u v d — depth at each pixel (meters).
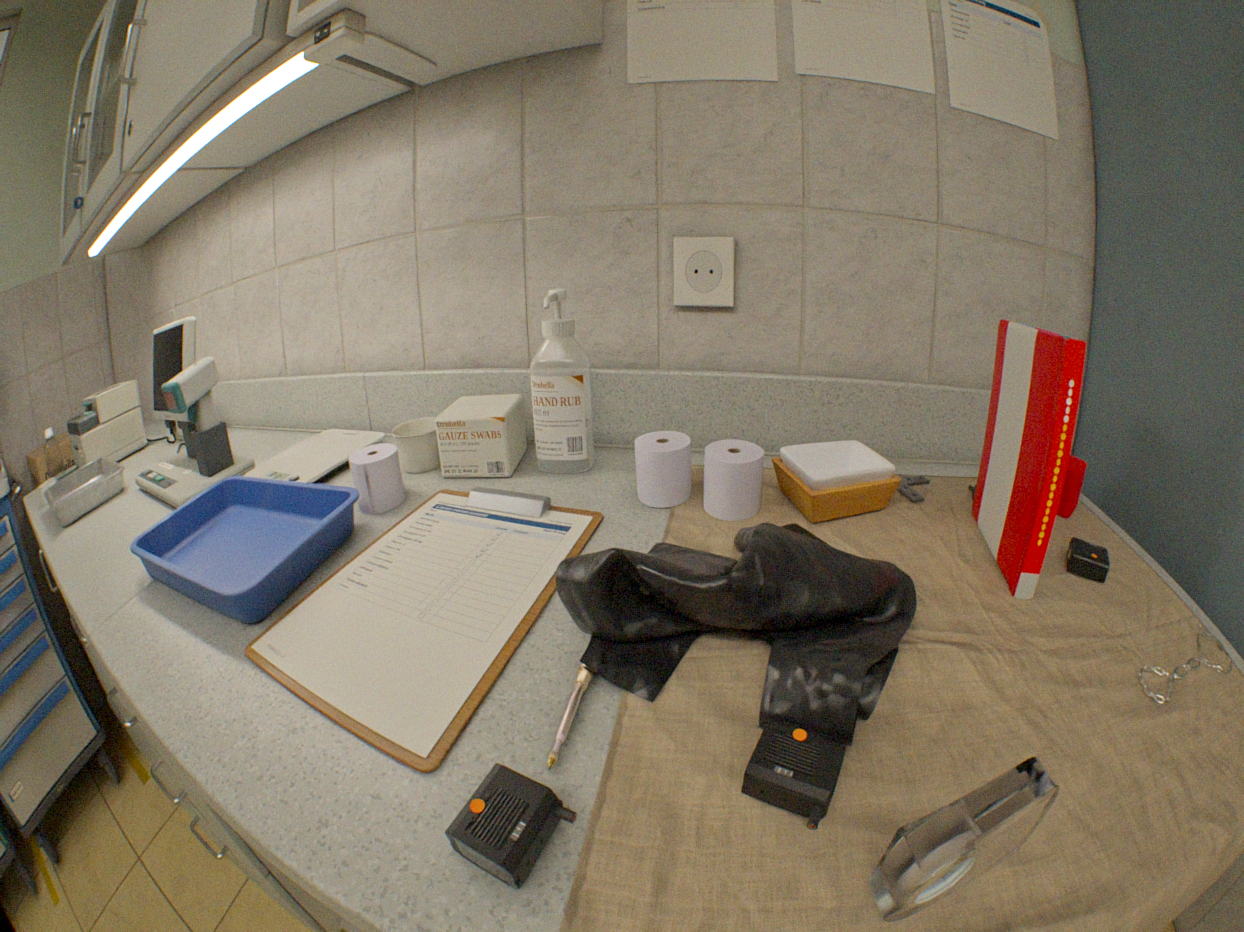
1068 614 0.300
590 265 0.651
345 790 0.200
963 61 0.465
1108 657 0.242
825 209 0.578
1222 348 0.243
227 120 0.387
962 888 0.143
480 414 0.583
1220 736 0.118
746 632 0.325
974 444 0.604
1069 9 0.373
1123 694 0.205
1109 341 0.480
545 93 0.585
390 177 0.654
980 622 0.318
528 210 0.641
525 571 0.409
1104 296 0.483
